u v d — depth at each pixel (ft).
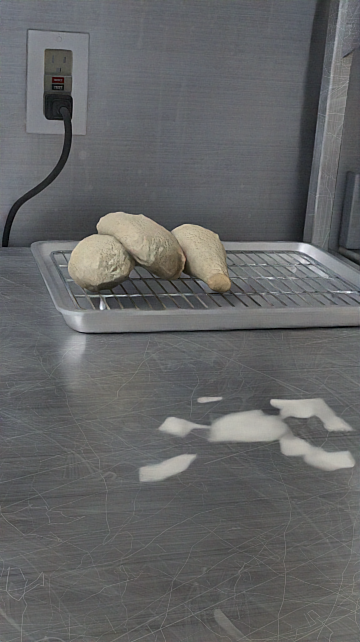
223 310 2.480
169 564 1.421
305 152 3.563
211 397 2.085
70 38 3.149
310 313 2.581
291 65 3.424
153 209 3.469
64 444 1.800
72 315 2.390
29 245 3.381
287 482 1.712
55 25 3.135
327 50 3.333
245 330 2.574
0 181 3.269
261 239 3.640
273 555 1.467
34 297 2.735
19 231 3.352
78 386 2.092
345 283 2.948
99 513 1.555
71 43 3.155
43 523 1.511
